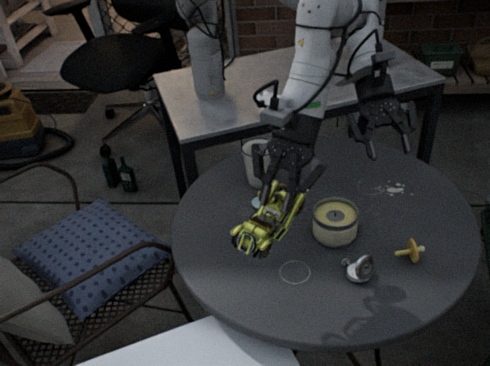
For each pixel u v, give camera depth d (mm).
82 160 2564
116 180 2344
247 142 1116
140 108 2648
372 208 1047
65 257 1243
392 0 2239
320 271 915
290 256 951
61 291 972
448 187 1085
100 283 1184
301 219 1035
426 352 1529
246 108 1404
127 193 2305
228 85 1534
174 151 1809
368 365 1508
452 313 1638
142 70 2231
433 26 2763
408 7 2710
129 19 2642
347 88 1459
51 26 4115
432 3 2684
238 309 858
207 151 2547
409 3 2696
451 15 2715
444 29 2768
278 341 807
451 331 1583
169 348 887
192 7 1232
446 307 830
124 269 1218
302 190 788
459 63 2628
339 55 739
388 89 948
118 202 2263
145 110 2658
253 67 1630
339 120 2703
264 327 824
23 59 3786
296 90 751
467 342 1547
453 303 837
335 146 1249
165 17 2134
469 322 1605
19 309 936
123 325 1695
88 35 2554
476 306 1653
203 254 973
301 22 738
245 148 1114
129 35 2551
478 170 2252
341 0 714
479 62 2607
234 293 887
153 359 871
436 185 1094
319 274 909
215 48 1377
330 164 1188
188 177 1375
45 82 3402
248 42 2928
